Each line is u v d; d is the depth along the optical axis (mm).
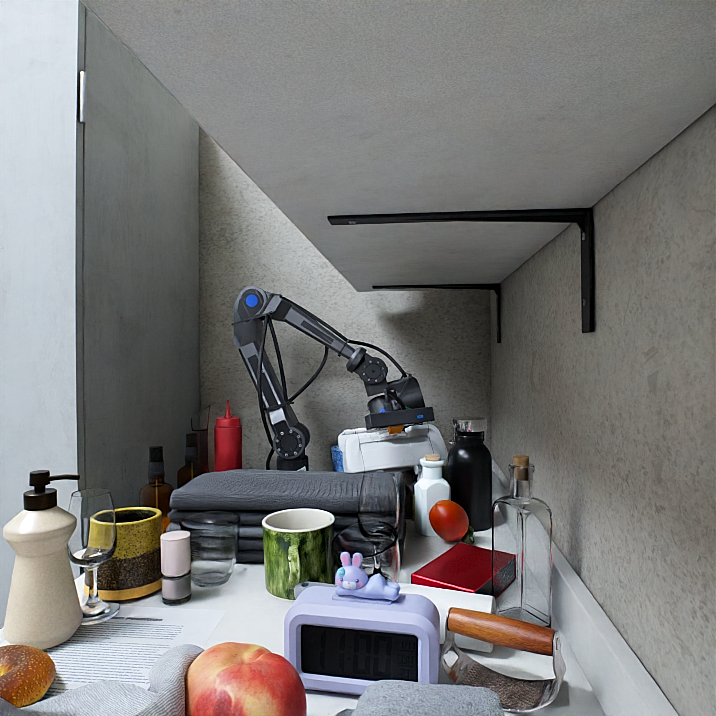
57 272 807
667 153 353
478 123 317
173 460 1127
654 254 376
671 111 299
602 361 486
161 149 1078
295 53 241
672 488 351
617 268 447
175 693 344
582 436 546
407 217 524
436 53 242
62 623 522
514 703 430
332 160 378
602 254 483
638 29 221
